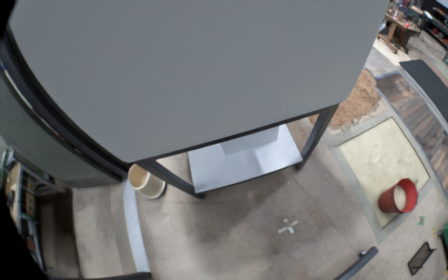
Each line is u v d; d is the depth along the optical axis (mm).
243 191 1191
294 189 1201
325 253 879
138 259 728
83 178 855
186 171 1266
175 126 403
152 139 406
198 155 1115
